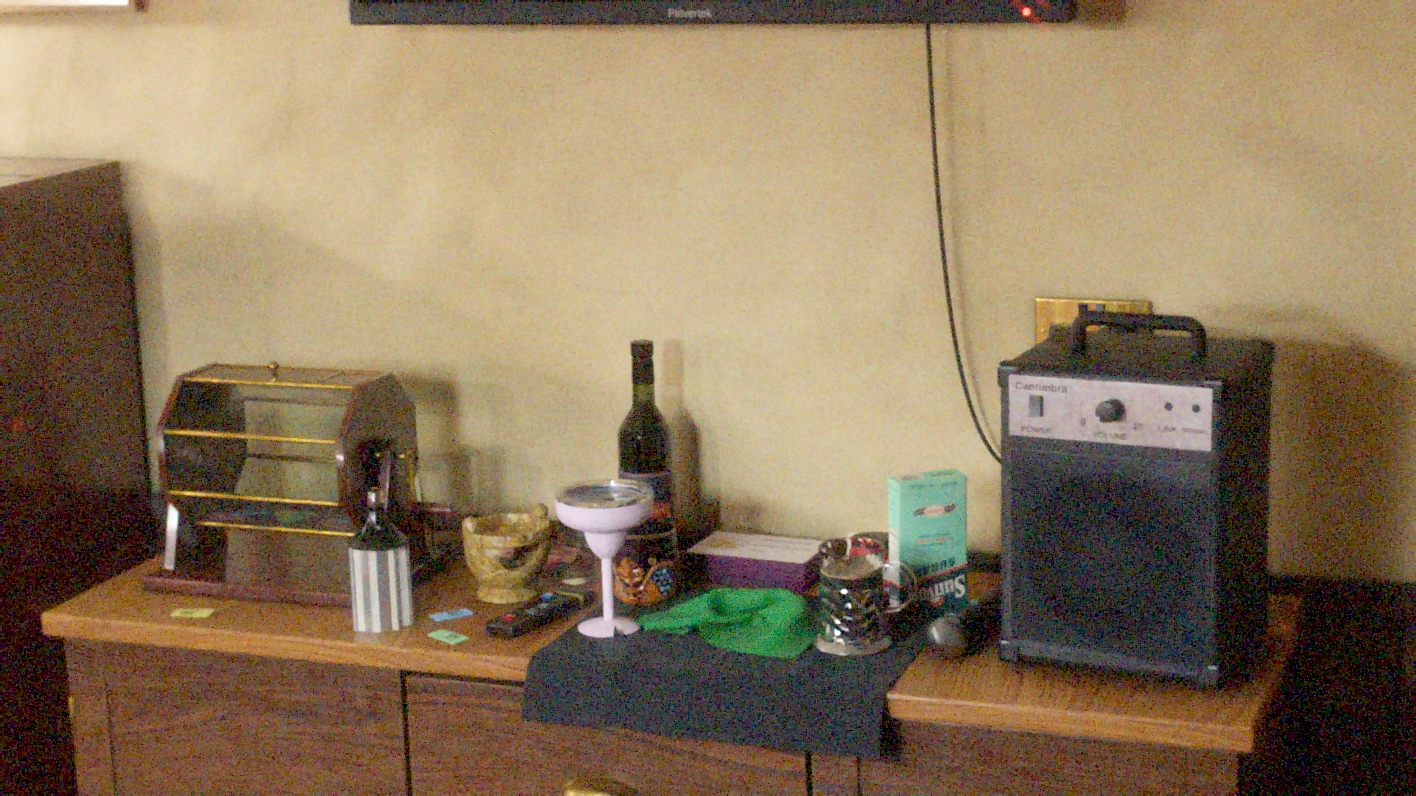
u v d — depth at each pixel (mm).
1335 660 3043
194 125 3446
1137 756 2646
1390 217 2902
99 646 3099
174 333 3533
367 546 2947
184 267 3503
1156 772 2642
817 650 2858
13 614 3283
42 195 3299
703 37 3153
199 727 3080
